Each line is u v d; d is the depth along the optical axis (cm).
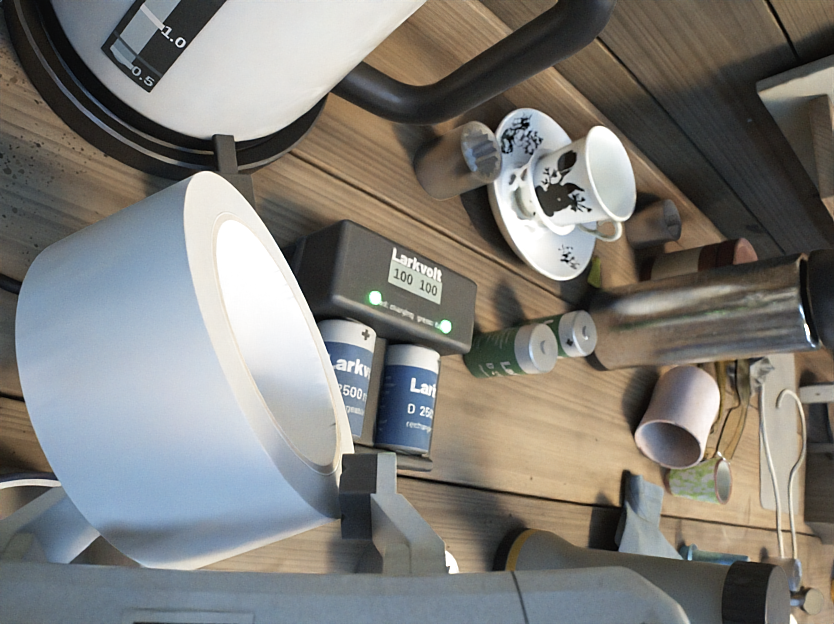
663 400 58.4
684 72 47.9
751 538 80.1
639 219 63.0
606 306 52.6
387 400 34.9
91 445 12.9
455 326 36.4
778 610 31.5
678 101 51.5
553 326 45.2
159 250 13.4
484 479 44.1
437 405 41.9
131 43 23.4
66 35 25.0
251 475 13.4
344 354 31.8
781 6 39.8
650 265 65.1
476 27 44.7
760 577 31.4
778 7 40.0
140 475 13.1
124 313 13.0
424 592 11.5
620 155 47.5
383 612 11.1
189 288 12.9
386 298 33.1
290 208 35.9
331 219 37.9
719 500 58.8
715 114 52.2
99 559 24.6
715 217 69.4
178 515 13.7
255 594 11.4
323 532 34.4
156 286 13.1
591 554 40.0
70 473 13.1
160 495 13.4
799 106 45.7
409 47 44.9
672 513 64.0
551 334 41.8
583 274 57.1
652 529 54.8
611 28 44.8
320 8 21.2
